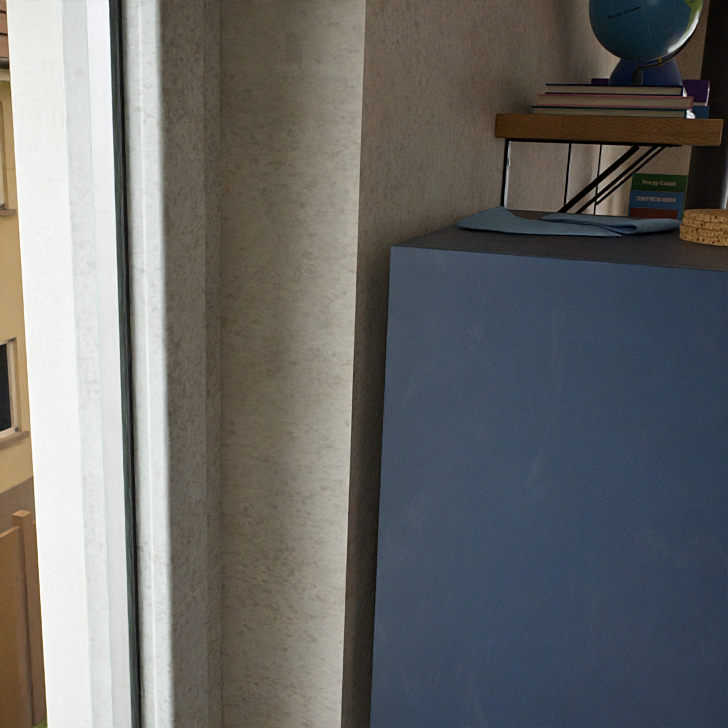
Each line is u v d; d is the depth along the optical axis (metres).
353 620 0.748
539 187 1.432
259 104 0.652
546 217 0.862
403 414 0.684
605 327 0.619
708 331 0.596
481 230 0.787
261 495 0.725
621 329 0.615
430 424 0.679
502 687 0.707
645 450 0.628
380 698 0.748
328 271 0.662
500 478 0.669
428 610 0.714
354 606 0.746
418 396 0.677
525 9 1.150
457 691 0.721
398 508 0.703
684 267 0.596
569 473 0.650
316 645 0.739
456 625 0.709
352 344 0.668
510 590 0.686
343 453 0.691
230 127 0.663
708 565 0.631
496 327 0.645
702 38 3.350
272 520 0.726
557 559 0.668
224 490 0.736
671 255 0.658
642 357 0.615
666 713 0.665
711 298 0.591
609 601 0.661
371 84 0.639
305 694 0.753
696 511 0.625
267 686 0.765
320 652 0.739
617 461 0.636
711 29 2.844
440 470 0.684
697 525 0.627
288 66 0.638
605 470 0.641
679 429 0.617
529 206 1.361
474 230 0.785
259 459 0.718
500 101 1.069
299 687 0.754
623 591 0.656
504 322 0.642
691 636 0.646
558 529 0.662
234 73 0.653
